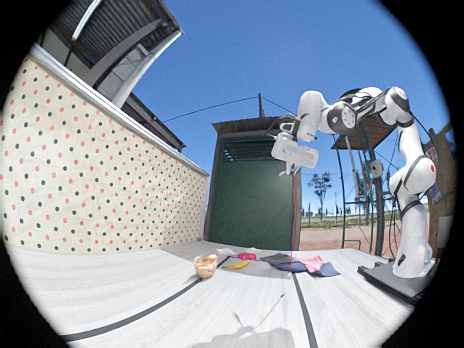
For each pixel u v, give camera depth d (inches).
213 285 14.59
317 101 13.52
